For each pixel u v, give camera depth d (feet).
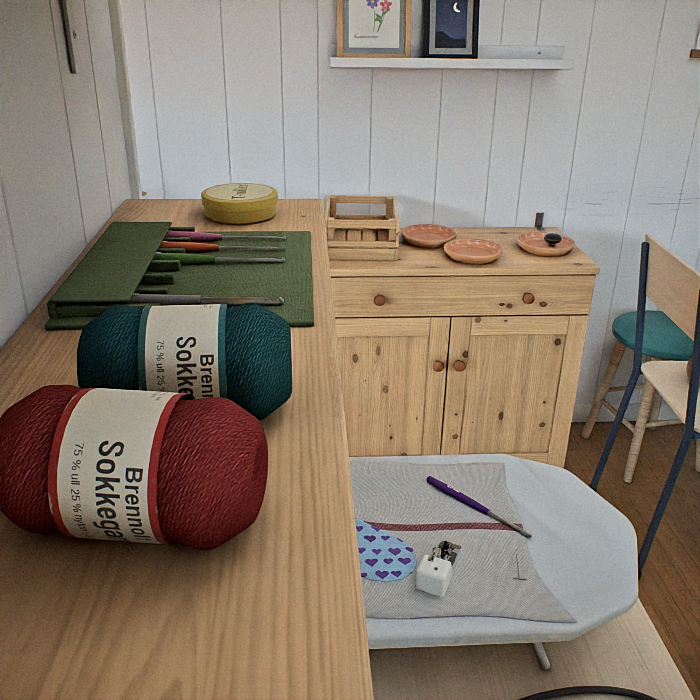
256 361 1.189
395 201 6.946
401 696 2.430
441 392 6.914
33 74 1.772
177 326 1.196
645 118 7.149
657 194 7.491
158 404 0.952
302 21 6.582
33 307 1.749
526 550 2.625
